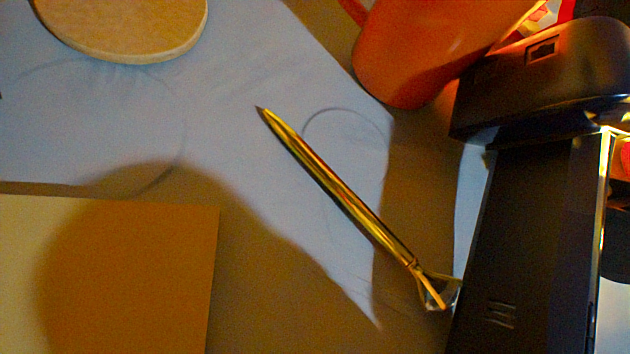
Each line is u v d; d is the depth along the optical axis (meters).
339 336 0.136
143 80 0.157
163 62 0.165
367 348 0.138
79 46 0.145
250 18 0.200
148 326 0.107
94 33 0.148
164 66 0.164
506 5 0.131
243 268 0.135
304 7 0.222
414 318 0.151
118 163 0.136
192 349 0.109
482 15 0.136
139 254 0.116
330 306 0.140
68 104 0.140
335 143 0.180
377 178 0.179
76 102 0.141
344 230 0.158
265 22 0.202
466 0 0.132
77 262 0.108
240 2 0.203
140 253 0.116
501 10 0.133
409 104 0.200
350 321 0.140
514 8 0.133
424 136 0.206
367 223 0.152
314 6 0.226
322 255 0.149
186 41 0.164
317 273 0.145
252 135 0.164
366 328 0.141
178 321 0.111
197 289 0.117
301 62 0.198
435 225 0.179
